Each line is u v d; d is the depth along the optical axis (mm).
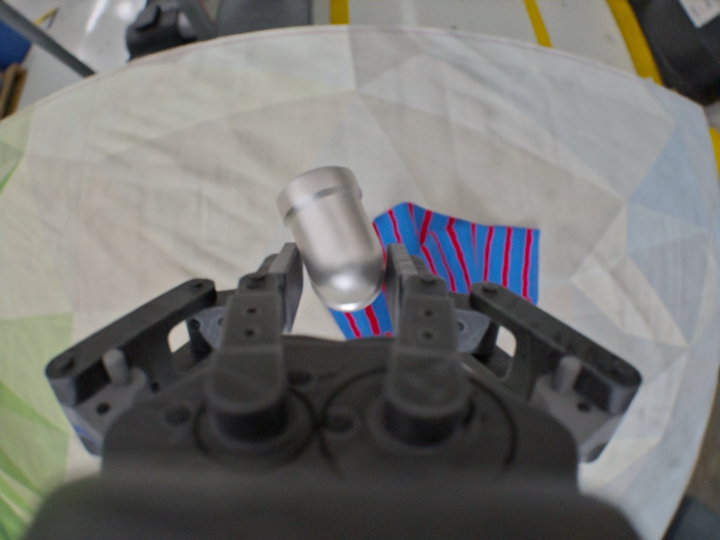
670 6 722
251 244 311
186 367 88
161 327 76
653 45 963
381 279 148
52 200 304
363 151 314
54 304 305
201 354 95
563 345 68
